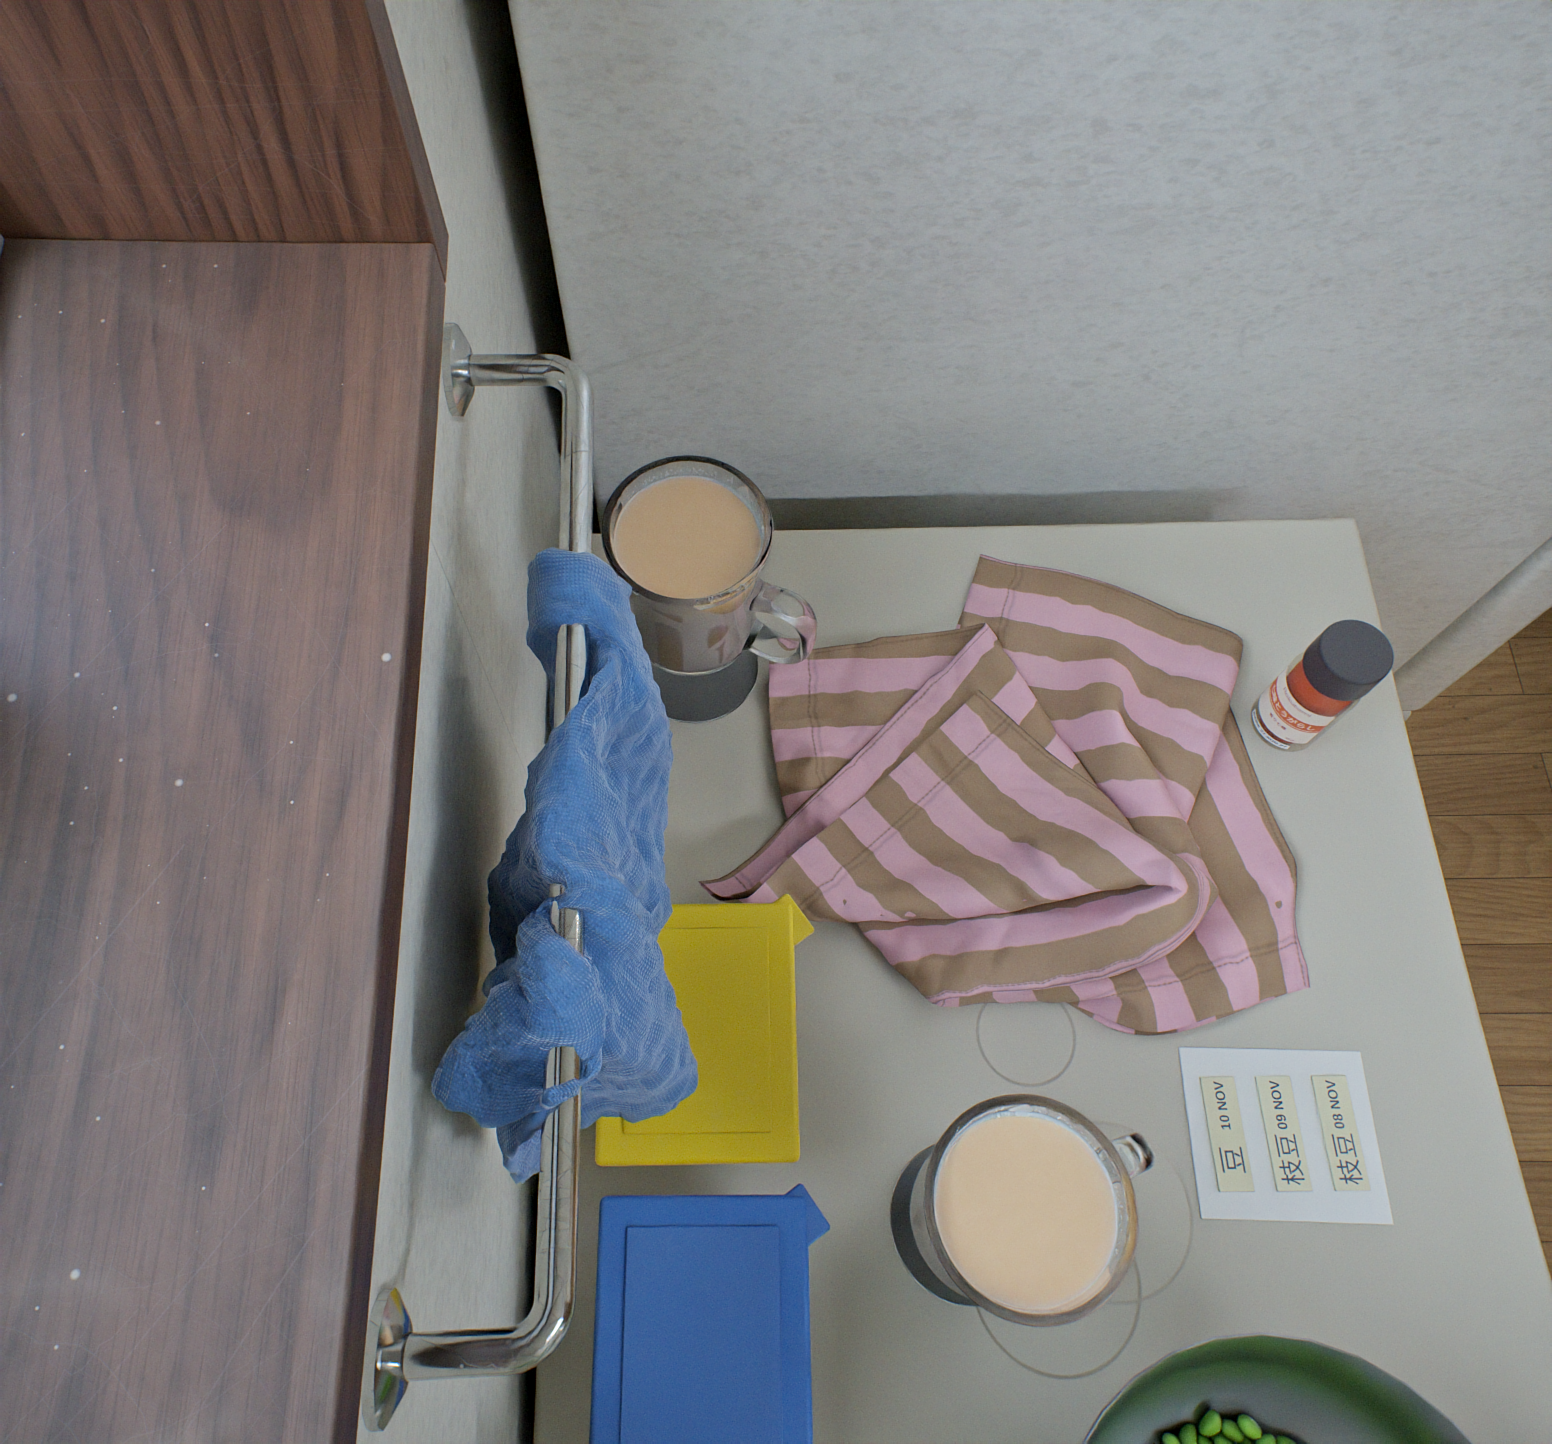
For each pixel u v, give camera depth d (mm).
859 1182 622
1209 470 804
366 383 382
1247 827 690
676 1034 455
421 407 380
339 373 383
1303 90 549
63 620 351
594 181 577
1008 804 684
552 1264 358
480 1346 350
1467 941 1551
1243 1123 635
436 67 468
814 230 608
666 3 500
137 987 315
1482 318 686
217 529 363
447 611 458
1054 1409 589
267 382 381
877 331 674
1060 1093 640
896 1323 600
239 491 368
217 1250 294
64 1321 289
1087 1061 646
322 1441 281
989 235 615
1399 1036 654
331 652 349
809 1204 571
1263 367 714
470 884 490
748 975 605
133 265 396
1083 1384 593
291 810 332
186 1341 287
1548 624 1710
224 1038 311
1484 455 802
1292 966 662
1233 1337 533
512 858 449
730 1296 554
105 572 357
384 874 327
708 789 696
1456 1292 611
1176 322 677
